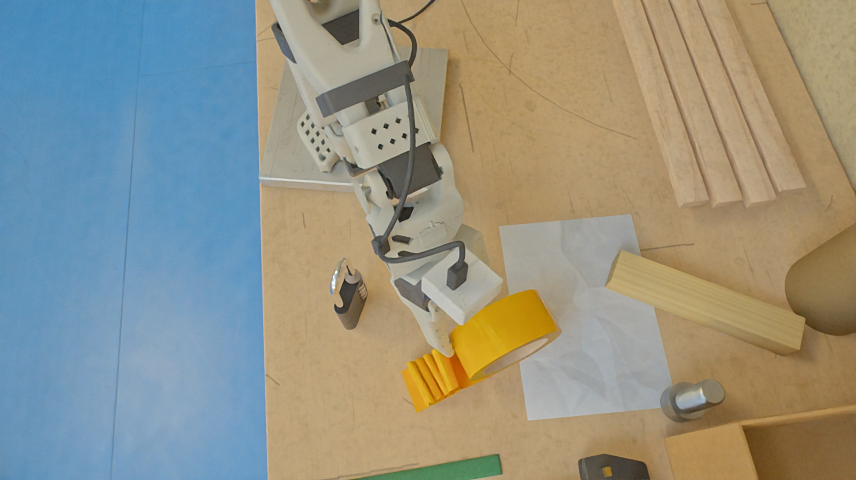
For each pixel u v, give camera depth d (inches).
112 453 53.46
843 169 22.70
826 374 19.76
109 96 68.72
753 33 25.30
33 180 64.70
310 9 15.28
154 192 63.65
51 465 53.21
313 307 21.20
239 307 58.41
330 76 14.07
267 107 24.57
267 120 24.32
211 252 60.76
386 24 14.21
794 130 23.40
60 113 68.02
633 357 20.17
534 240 21.92
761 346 20.03
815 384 19.64
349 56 14.10
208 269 60.05
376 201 14.81
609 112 23.97
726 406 19.47
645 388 19.76
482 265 14.24
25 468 53.17
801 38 24.37
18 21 73.63
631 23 23.85
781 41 25.09
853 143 22.31
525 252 21.75
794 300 20.39
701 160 21.45
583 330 20.58
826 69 23.20
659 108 22.26
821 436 18.90
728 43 23.33
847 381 19.65
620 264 20.40
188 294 59.09
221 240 61.24
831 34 22.68
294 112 23.60
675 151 21.53
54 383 56.06
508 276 21.42
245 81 68.92
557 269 21.46
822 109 23.71
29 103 68.71
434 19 26.09
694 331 20.45
